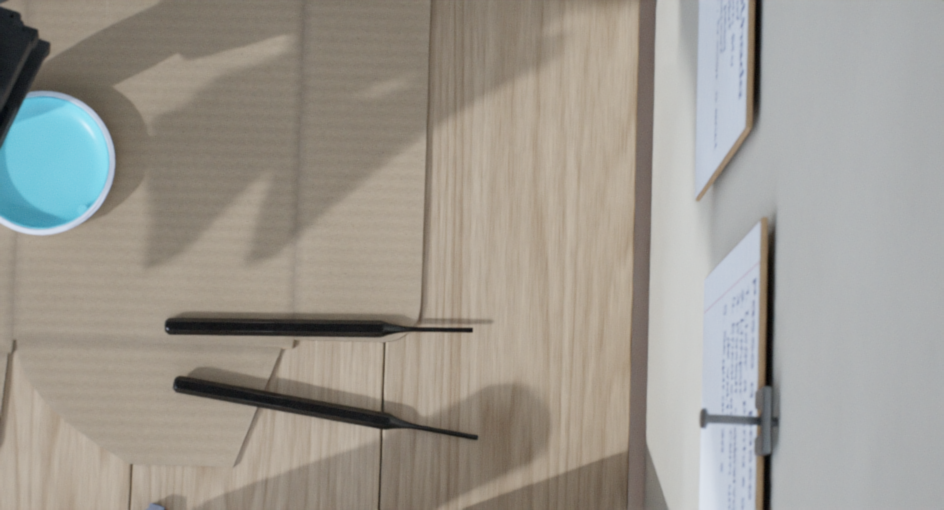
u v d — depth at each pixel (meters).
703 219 1.202
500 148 1.604
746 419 0.864
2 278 1.594
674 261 1.388
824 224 0.759
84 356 1.588
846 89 0.719
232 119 1.603
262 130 1.603
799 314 0.814
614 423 1.586
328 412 1.576
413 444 1.585
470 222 1.599
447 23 1.612
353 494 1.582
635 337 1.746
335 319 1.590
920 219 0.587
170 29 1.610
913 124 0.601
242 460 1.584
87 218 1.597
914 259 0.594
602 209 1.600
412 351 1.591
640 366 1.677
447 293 1.595
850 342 0.696
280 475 1.583
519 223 1.599
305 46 1.608
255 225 1.596
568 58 1.610
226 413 1.584
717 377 1.020
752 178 0.977
